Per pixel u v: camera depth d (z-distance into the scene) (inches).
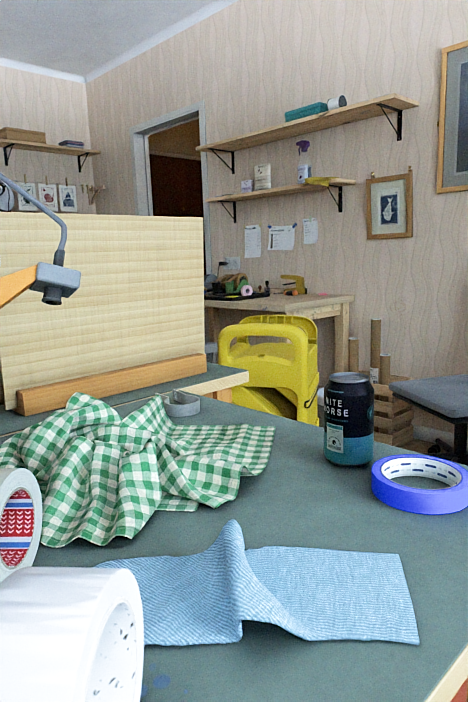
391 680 11.85
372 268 109.58
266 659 12.61
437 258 99.12
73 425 25.15
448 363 100.86
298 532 18.26
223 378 42.03
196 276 42.79
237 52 127.02
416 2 94.39
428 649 12.72
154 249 39.43
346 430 22.82
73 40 147.47
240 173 132.73
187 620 13.75
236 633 13.25
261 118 124.87
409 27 96.01
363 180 107.83
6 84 160.99
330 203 114.56
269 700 11.45
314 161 115.85
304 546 17.38
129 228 37.59
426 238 100.06
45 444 23.89
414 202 100.65
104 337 37.64
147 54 152.04
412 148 99.24
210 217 143.56
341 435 22.96
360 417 22.69
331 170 113.03
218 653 12.86
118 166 172.15
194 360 42.73
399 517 19.01
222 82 132.22
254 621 13.93
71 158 178.30
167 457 21.29
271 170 125.19
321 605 14.22
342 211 112.67
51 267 16.79
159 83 150.20
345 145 109.57
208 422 30.65
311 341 69.56
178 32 141.01
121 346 38.79
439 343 101.53
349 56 105.66
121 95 164.60
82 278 35.65
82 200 182.83
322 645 12.99
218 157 137.56
